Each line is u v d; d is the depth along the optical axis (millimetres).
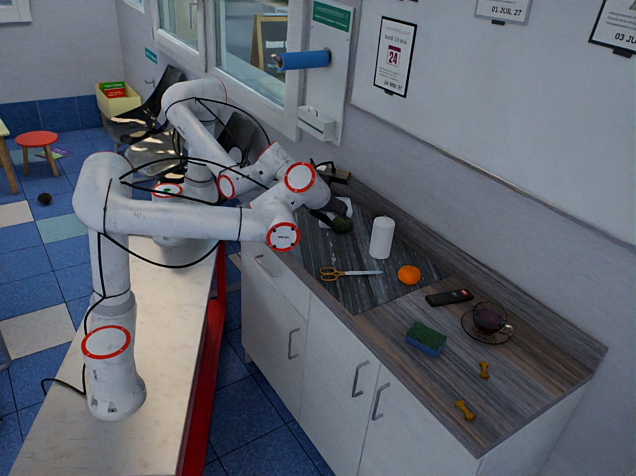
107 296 1285
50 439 1241
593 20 1103
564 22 1156
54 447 1224
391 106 1708
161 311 1657
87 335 1256
